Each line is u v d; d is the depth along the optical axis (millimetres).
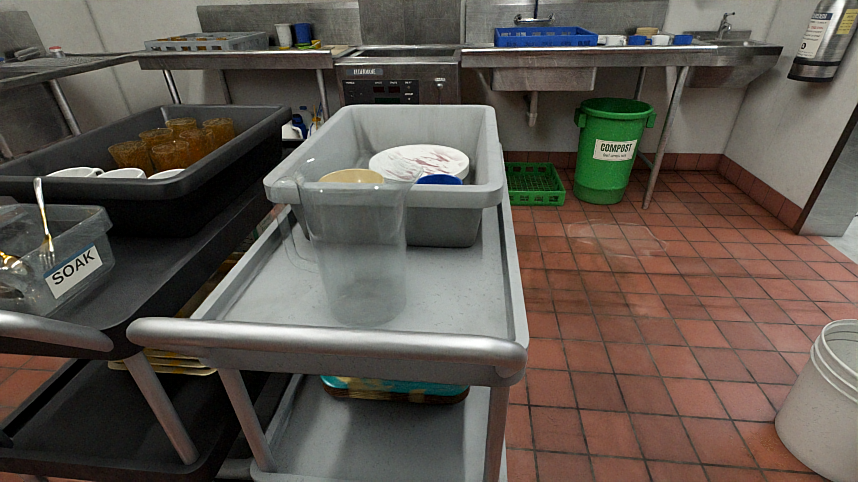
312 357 501
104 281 645
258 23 2794
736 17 2525
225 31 2843
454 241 691
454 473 703
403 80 2218
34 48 2447
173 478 699
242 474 929
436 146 1027
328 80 2971
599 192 2560
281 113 998
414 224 675
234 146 803
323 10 2712
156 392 611
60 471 728
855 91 1947
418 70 2186
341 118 959
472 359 351
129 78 3113
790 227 2306
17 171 744
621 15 2558
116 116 3134
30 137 1987
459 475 700
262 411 1187
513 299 548
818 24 1951
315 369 512
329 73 2945
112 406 833
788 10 2384
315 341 363
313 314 569
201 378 889
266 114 1067
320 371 513
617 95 2827
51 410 829
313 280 635
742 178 2729
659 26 2568
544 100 2893
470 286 614
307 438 764
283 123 1007
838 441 1097
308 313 571
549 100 2889
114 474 713
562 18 2598
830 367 1080
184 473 689
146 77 3095
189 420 802
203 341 374
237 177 878
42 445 765
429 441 754
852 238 2211
